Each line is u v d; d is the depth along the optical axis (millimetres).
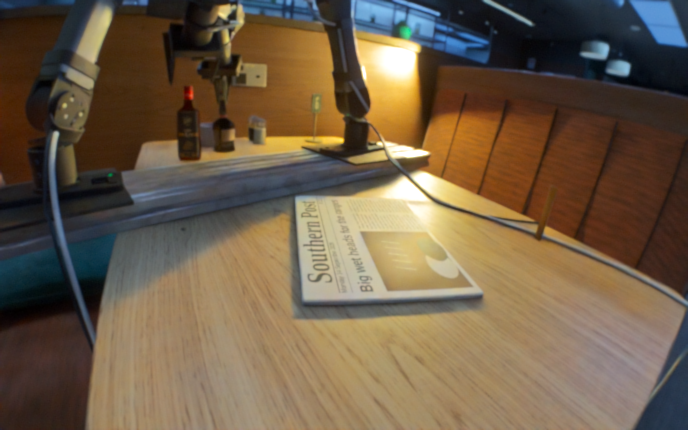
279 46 1024
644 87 8913
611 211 767
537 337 274
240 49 967
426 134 1435
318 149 746
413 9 6247
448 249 435
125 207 378
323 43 1093
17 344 450
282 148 941
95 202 353
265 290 314
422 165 874
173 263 336
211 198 473
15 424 318
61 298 554
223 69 711
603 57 4289
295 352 243
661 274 645
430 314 302
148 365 208
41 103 309
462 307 315
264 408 193
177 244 375
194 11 469
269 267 353
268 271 346
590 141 822
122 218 385
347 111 701
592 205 815
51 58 316
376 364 239
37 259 551
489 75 1128
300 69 1091
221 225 436
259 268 349
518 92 1034
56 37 688
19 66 661
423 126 1469
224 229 426
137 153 930
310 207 512
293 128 1166
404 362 243
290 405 197
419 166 864
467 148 1220
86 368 453
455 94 1280
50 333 496
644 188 689
